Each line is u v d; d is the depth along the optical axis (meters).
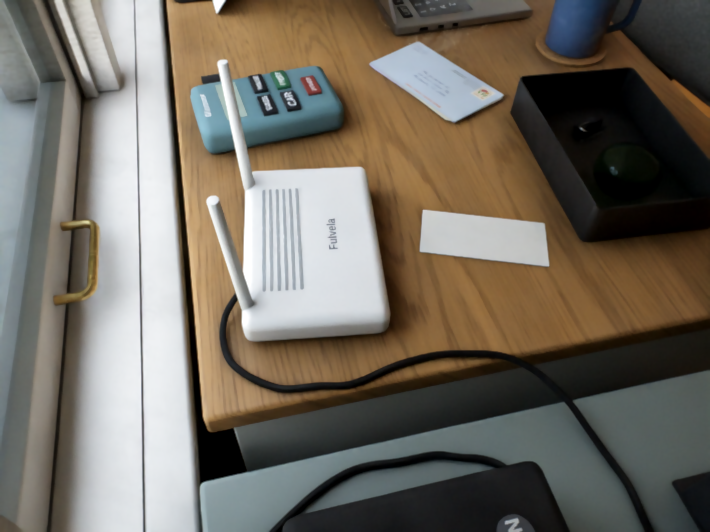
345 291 0.518
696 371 0.691
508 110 0.750
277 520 0.449
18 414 0.470
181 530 0.471
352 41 0.845
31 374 0.493
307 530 0.365
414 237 0.609
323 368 0.509
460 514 0.373
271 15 0.885
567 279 0.578
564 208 0.635
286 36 0.849
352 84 0.778
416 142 0.706
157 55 0.899
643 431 0.502
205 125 0.659
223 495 0.459
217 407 0.484
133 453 0.509
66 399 0.539
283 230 0.561
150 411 0.534
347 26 0.871
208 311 0.544
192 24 0.863
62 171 0.669
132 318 0.596
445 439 0.492
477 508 0.376
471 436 0.495
